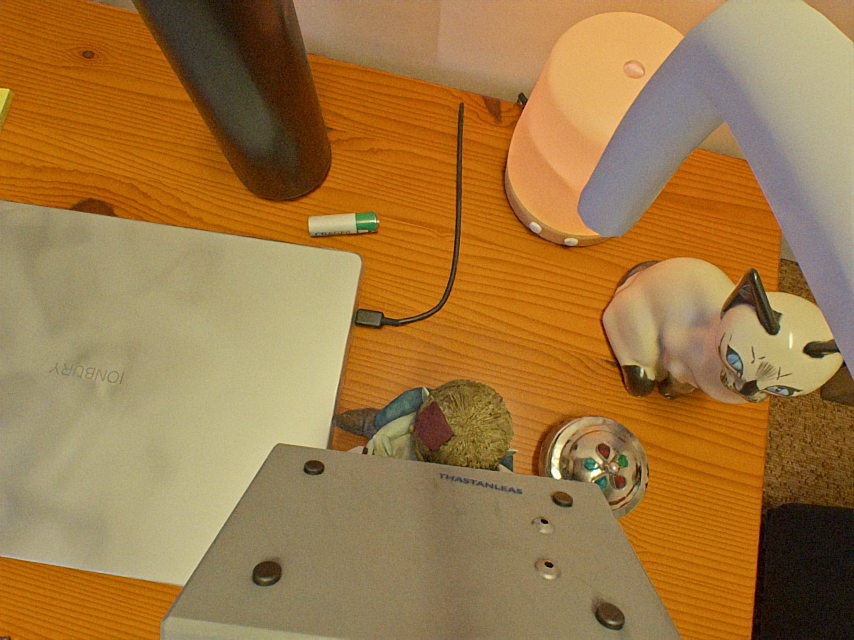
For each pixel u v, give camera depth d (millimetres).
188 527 311
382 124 414
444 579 120
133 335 343
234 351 342
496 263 383
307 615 105
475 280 379
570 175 310
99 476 318
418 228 390
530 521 147
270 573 112
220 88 270
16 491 314
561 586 123
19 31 432
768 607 911
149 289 352
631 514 336
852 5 305
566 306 375
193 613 102
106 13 439
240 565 116
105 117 410
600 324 372
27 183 393
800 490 1064
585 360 365
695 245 391
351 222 374
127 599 316
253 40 250
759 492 343
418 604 112
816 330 238
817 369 238
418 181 401
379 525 136
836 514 826
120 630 311
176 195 393
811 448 1089
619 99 278
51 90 416
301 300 352
